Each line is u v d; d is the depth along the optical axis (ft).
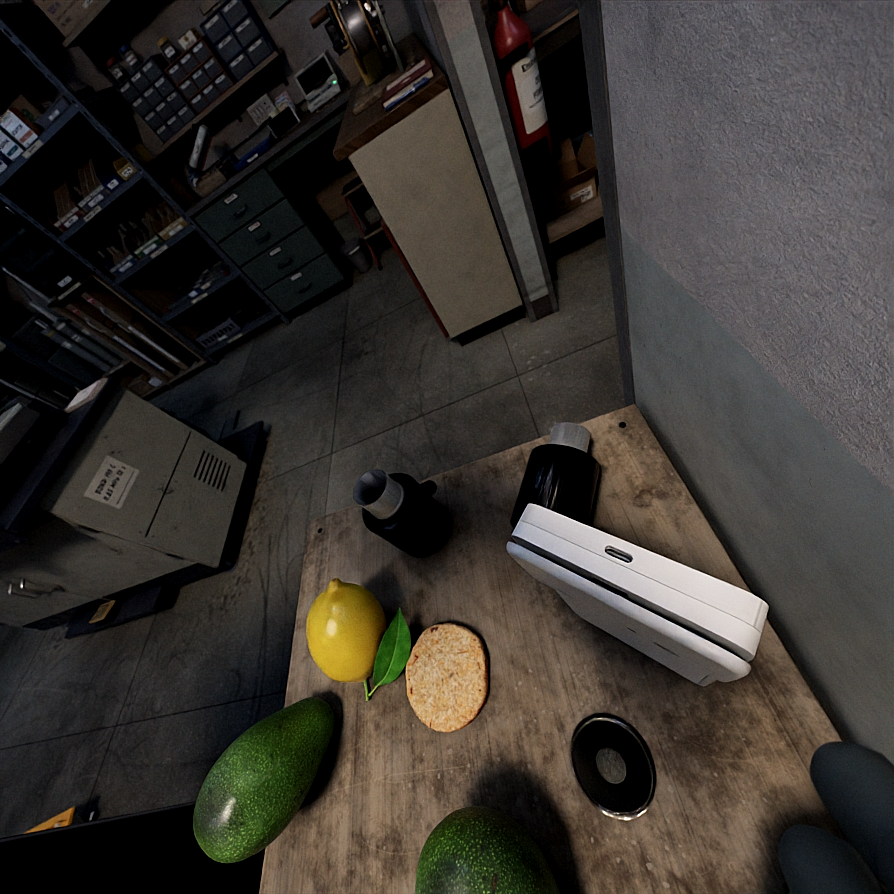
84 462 3.929
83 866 1.736
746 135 0.360
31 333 9.175
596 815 0.688
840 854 0.214
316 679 1.081
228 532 5.191
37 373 9.468
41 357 9.268
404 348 6.341
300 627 1.204
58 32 6.323
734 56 0.339
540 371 4.685
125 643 5.369
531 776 0.758
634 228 0.691
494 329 5.498
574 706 0.788
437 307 5.105
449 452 4.621
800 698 0.656
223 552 5.013
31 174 7.497
